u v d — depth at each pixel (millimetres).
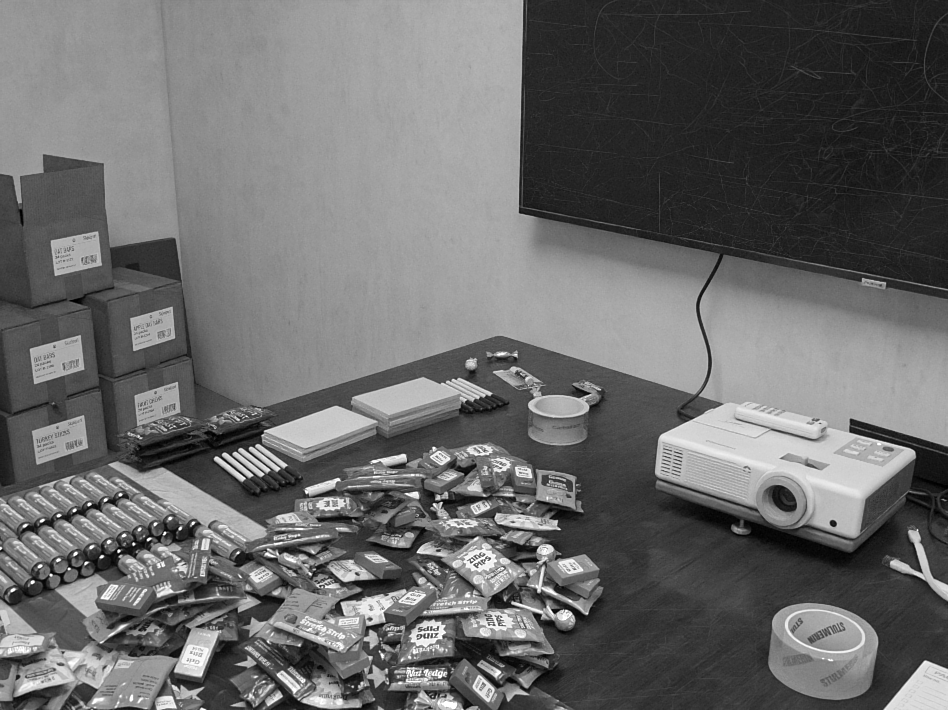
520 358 2103
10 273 2590
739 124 1697
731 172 1726
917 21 1467
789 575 1329
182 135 3040
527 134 2017
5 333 2426
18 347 2460
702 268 1900
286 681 1059
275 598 1266
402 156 2398
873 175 1561
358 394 1907
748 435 1466
